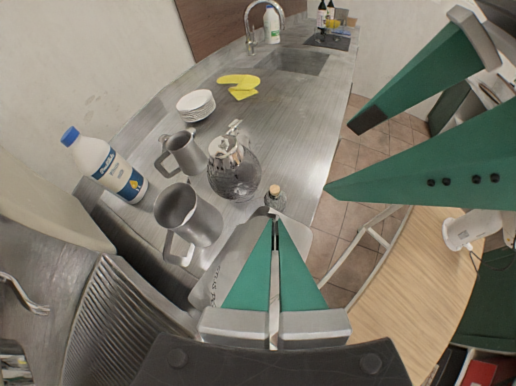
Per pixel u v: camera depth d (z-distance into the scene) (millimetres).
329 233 1180
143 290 197
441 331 264
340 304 950
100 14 192
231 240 290
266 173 390
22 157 179
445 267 351
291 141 427
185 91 592
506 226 156
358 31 1008
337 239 1153
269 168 395
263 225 175
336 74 584
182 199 308
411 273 372
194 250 326
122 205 399
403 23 884
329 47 751
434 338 262
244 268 87
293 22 1111
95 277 198
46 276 123
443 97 1156
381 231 1127
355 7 1007
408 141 1485
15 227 81
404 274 376
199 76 617
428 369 217
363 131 120
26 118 160
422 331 286
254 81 592
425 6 593
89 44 222
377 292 371
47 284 123
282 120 468
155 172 435
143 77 428
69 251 162
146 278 306
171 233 239
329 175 1393
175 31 427
